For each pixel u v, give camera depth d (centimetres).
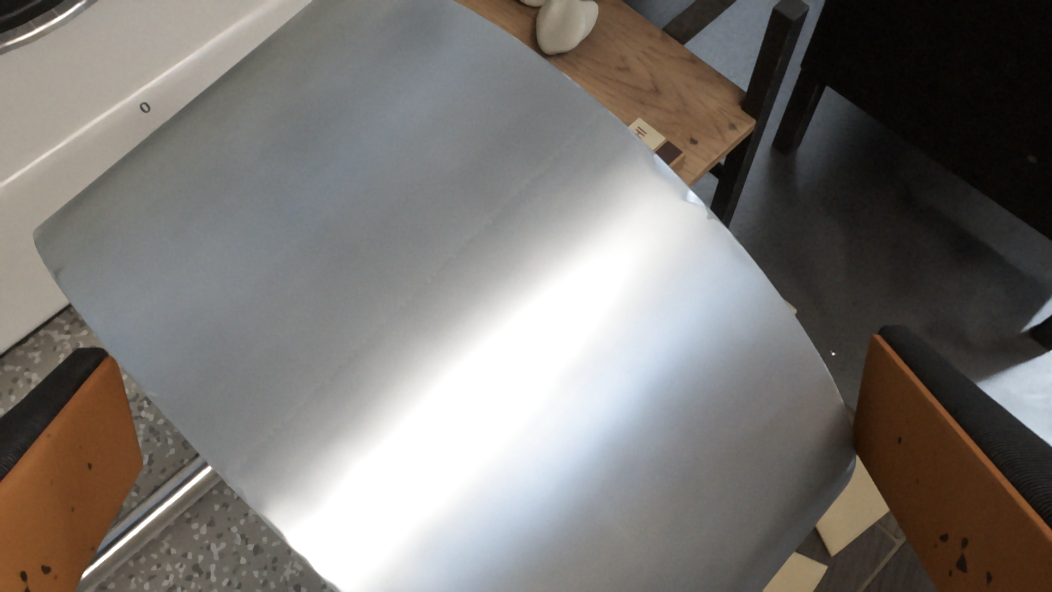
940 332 127.9
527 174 8.4
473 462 7.8
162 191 9.0
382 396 7.7
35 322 35.3
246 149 9.0
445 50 9.0
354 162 8.5
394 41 9.3
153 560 32.6
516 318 8.0
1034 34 94.0
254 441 7.5
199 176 9.0
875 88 116.7
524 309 8.1
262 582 32.1
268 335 7.9
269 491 7.4
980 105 105.6
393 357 7.8
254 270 8.1
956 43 102.2
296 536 7.4
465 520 7.7
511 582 7.9
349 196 8.3
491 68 8.8
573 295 8.2
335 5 10.3
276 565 32.3
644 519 8.4
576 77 92.4
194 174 9.0
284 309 7.9
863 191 138.6
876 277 132.1
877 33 110.2
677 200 8.5
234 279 8.1
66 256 8.9
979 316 128.7
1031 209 110.6
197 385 7.7
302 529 7.4
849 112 145.2
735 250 8.6
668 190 8.5
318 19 10.2
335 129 8.8
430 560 7.6
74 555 8.5
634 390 8.3
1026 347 126.4
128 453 9.8
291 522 7.4
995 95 103.0
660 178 8.5
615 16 95.8
